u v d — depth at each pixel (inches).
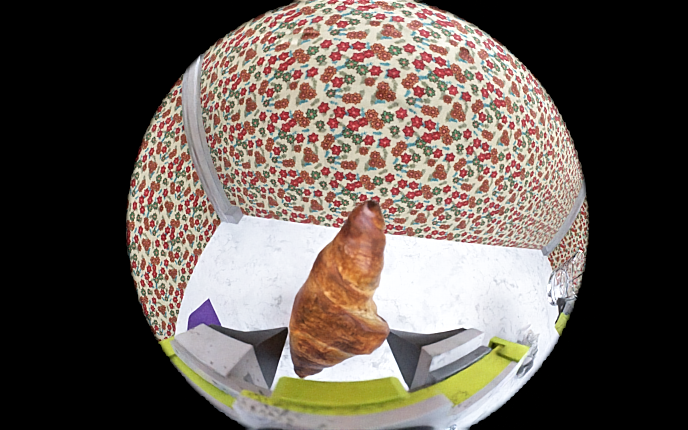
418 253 12.45
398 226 12.90
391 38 3.14
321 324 3.13
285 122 7.36
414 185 9.86
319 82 5.57
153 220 3.45
